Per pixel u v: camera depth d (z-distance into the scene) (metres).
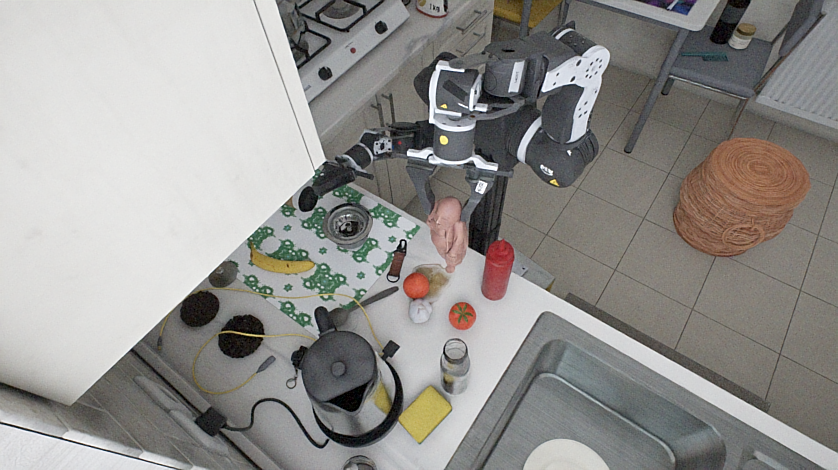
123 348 0.394
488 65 0.600
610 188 2.288
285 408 0.914
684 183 2.024
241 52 0.352
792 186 1.753
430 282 1.048
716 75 1.981
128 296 0.373
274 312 1.029
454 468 0.837
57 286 0.319
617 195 2.262
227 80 0.353
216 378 0.955
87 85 0.275
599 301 1.965
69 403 0.375
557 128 0.780
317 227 1.148
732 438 0.839
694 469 0.898
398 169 1.924
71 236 0.311
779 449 0.825
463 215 0.707
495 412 0.886
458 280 1.048
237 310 1.037
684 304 1.937
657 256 2.067
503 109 0.650
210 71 0.338
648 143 2.435
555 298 1.011
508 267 0.896
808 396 1.714
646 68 2.679
